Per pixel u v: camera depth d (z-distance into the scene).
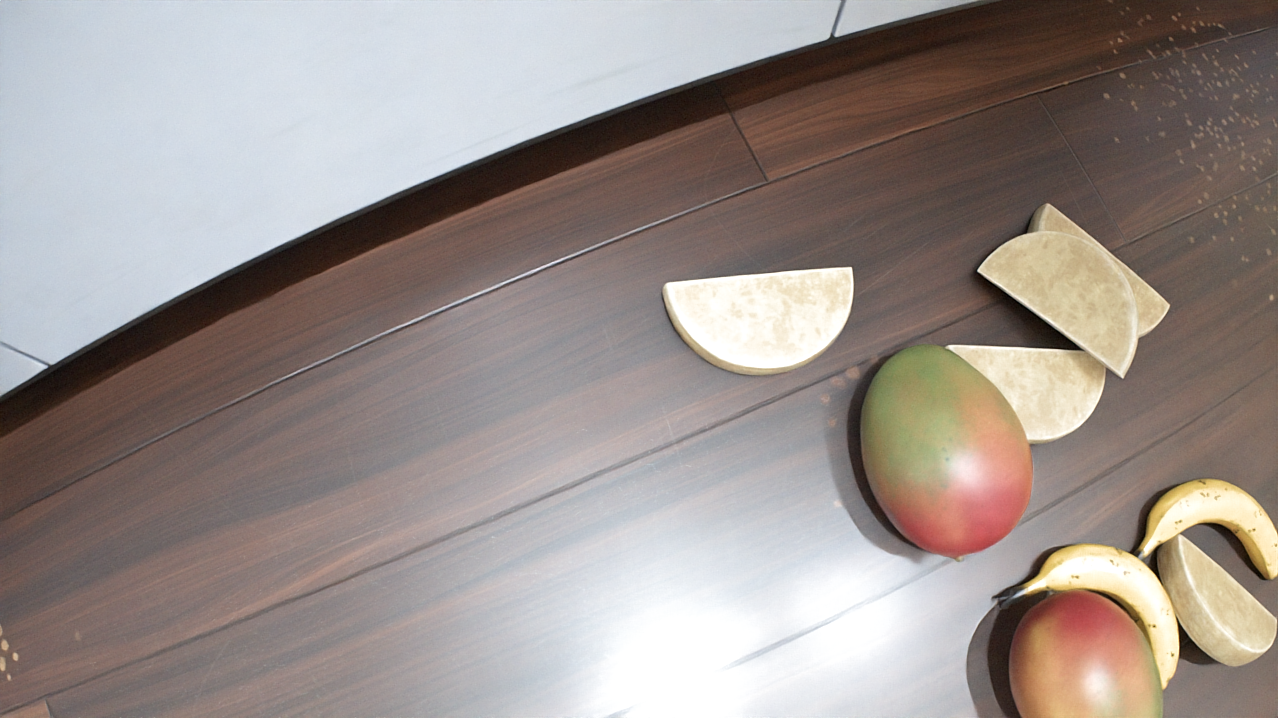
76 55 0.265
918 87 0.639
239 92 0.342
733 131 0.626
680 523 0.557
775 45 0.503
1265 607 0.539
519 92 0.447
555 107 0.477
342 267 0.599
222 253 0.459
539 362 0.583
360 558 0.550
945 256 0.603
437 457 0.567
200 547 0.550
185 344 0.585
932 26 0.655
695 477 0.565
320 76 0.360
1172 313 0.595
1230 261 0.608
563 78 0.451
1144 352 0.587
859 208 0.611
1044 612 0.482
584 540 0.555
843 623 0.542
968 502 0.469
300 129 0.390
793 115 0.630
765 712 0.528
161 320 0.590
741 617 0.543
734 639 0.540
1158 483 0.563
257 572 0.547
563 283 0.596
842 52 0.645
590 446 0.569
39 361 0.455
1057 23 0.661
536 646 0.538
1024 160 0.624
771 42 0.498
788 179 0.616
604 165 0.618
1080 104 0.640
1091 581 0.517
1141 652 0.446
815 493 0.562
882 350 0.586
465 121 0.451
